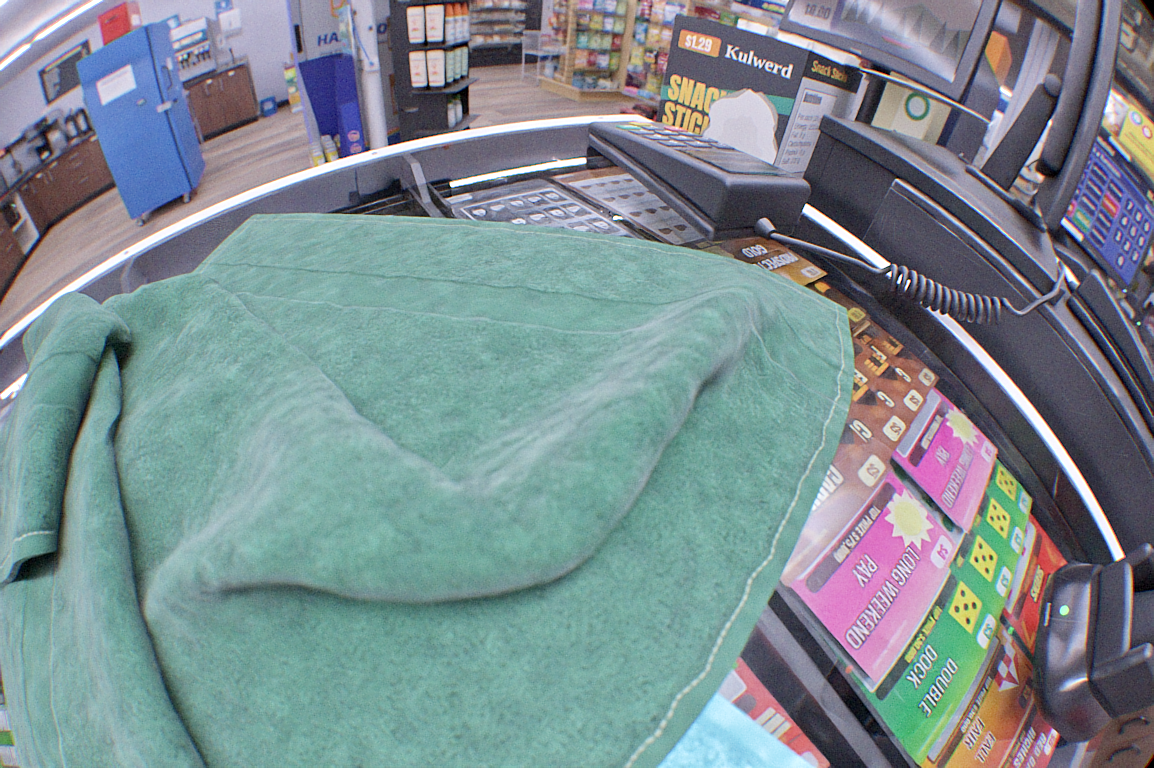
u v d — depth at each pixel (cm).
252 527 7.7
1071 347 14.9
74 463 8.9
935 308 21.1
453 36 127.6
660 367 12.0
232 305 15.1
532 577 7.9
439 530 8.0
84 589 6.4
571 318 17.7
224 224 26.2
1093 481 13.8
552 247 21.0
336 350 15.8
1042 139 301.2
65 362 9.2
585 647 9.5
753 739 8.0
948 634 12.6
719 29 30.0
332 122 158.6
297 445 9.8
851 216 30.7
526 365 15.9
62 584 6.8
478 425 13.9
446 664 9.0
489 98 386.8
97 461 8.7
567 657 9.4
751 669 13.9
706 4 201.8
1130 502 10.0
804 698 11.4
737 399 15.5
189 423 11.7
